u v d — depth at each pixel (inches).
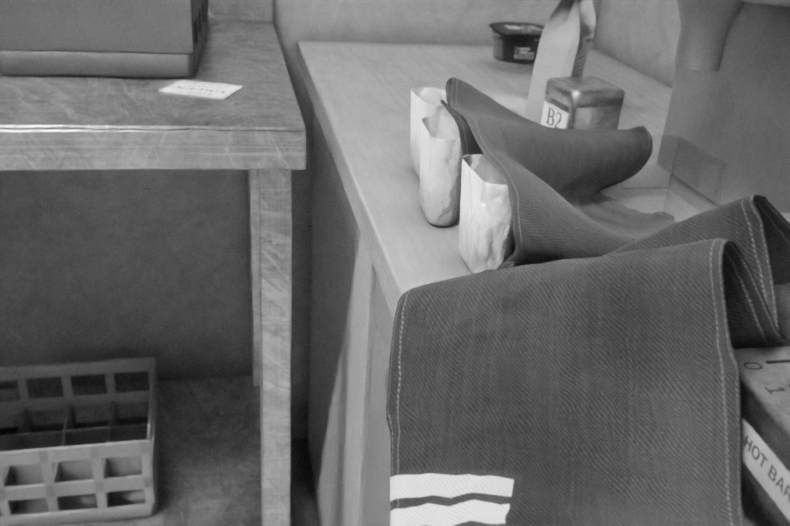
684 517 13.79
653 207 25.88
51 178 53.37
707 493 13.97
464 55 51.18
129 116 30.44
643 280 14.14
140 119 30.18
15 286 56.30
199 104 32.58
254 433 55.41
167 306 59.25
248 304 60.46
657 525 13.68
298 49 50.78
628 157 25.41
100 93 33.15
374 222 25.63
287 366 36.98
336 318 45.21
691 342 13.80
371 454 35.70
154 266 57.61
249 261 58.85
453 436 15.40
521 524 13.62
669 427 14.08
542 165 23.52
